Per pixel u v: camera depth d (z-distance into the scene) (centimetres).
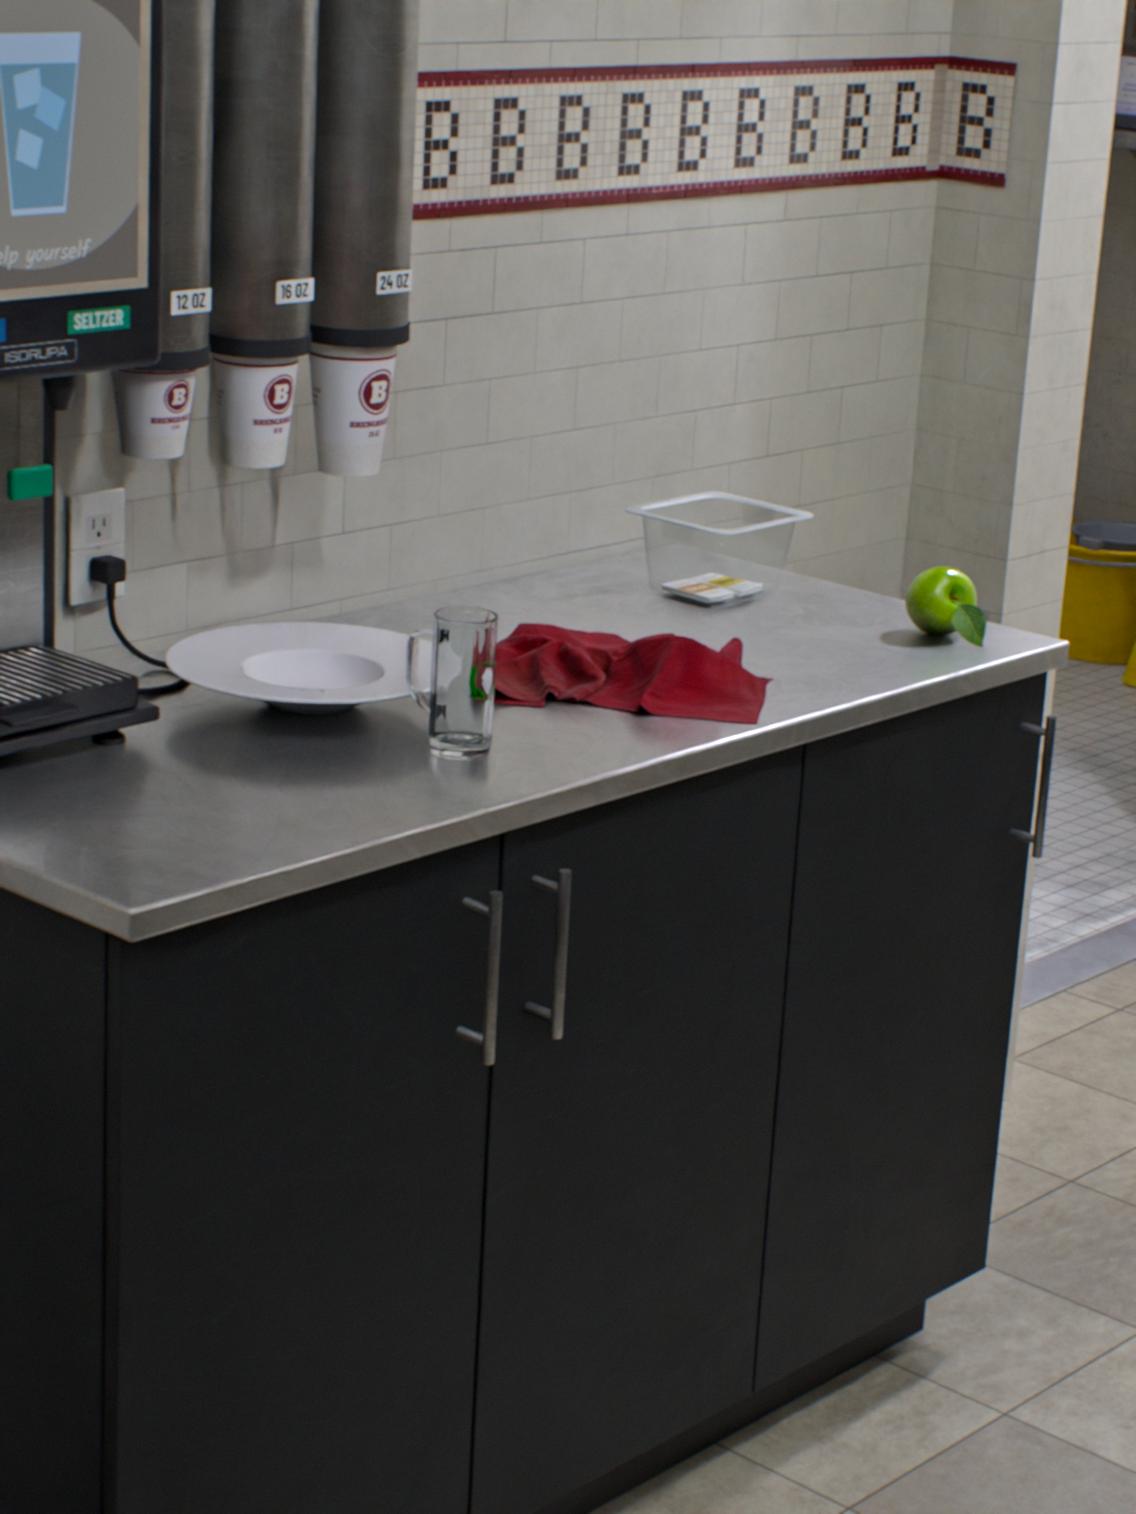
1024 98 392.2
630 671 312.2
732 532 341.3
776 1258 331.1
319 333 308.2
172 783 275.1
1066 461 412.7
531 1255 297.6
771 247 380.5
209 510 319.8
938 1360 365.6
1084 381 411.3
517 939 284.1
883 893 329.6
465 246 339.2
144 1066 251.4
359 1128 273.7
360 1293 279.4
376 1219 278.6
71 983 251.4
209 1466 269.5
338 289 306.3
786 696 313.9
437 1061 279.7
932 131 399.7
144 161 268.8
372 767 282.9
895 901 331.8
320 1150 270.4
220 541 322.1
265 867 254.6
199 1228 261.1
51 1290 261.8
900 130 394.3
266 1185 266.2
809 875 318.0
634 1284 312.0
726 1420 344.2
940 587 337.7
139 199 269.4
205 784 275.3
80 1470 264.0
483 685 284.6
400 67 301.3
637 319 364.4
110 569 305.4
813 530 401.7
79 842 258.2
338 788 276.3
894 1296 352.1
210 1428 268.3
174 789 273.4
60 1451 265.5
